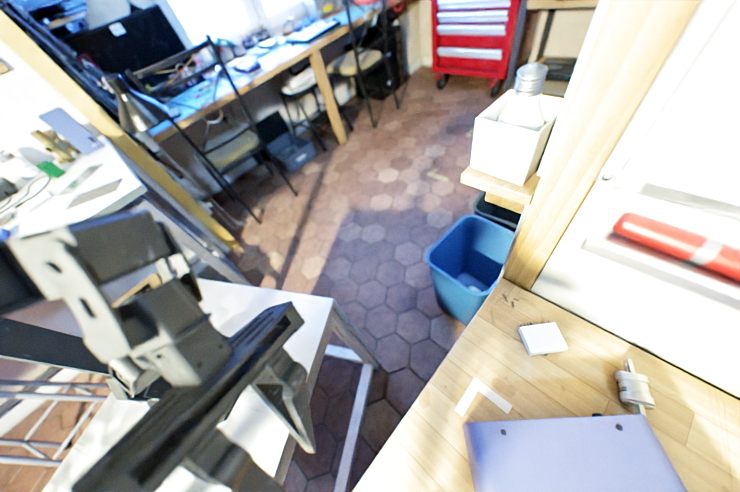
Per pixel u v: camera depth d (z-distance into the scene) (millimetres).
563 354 355
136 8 1500
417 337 1186
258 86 2154
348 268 1498
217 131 2087
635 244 189
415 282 1353
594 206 260
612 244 185
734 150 165
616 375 318
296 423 214
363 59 2107
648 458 243
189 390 171
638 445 250
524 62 2287
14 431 1342
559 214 292
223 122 2056
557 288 375
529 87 261
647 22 162
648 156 196
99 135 1121
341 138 2247
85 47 1381
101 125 1102
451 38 2148
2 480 1207
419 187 1771
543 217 309
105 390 1369
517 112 281
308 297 654
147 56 1549
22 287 158
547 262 354
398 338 1202
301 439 220
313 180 2085
